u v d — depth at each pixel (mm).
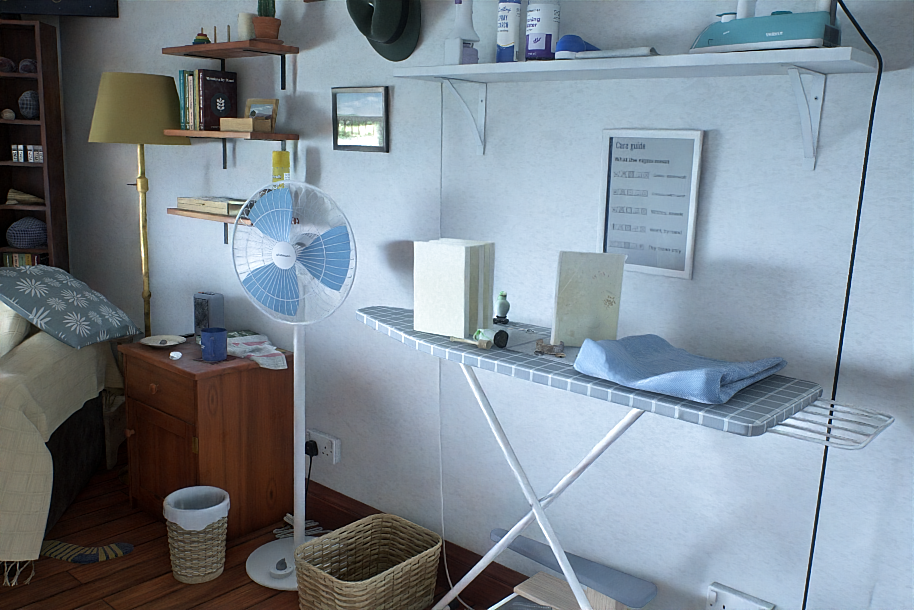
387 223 2481
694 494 1925
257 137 2544
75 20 3589
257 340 2893
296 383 2470
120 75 2839
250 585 2466
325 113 2602
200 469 2599
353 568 2468
